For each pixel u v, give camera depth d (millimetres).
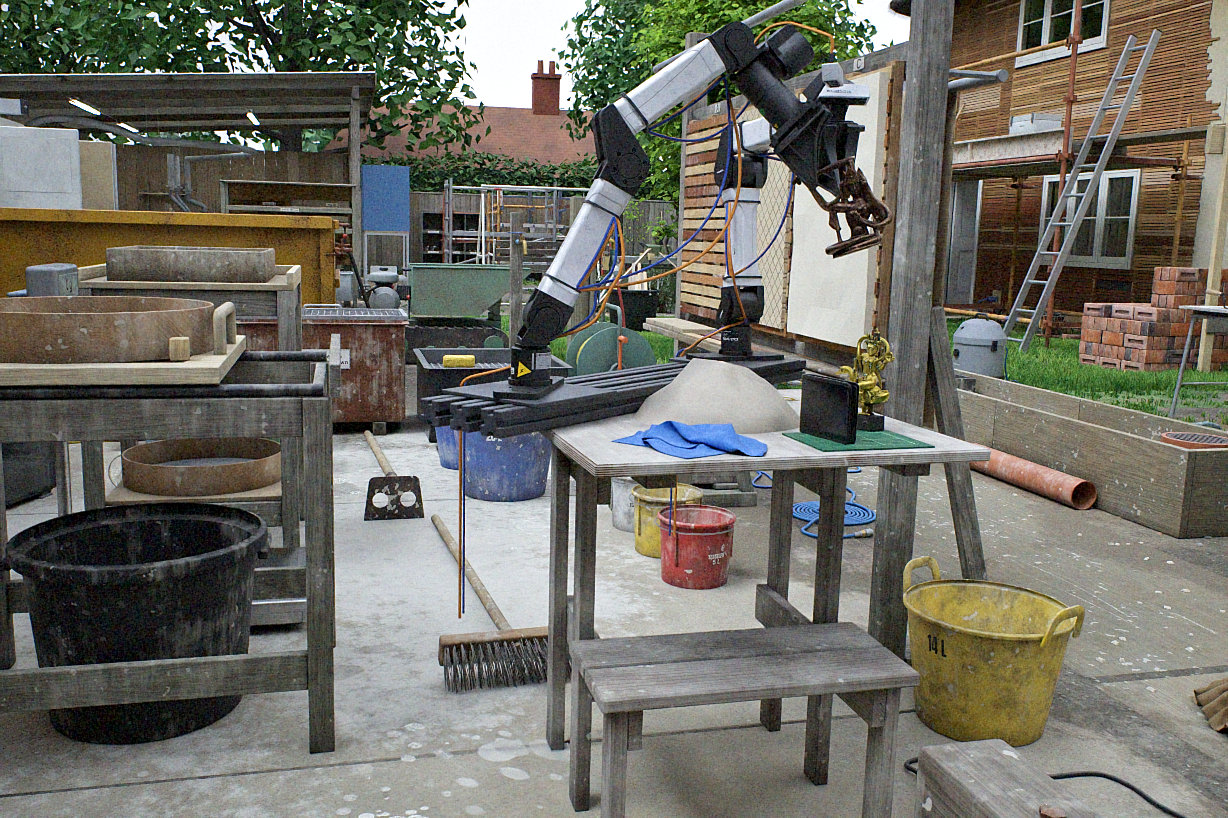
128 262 2801
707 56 1612
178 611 1934
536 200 20999
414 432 5040
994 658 1987
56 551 2133
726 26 1609
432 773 1889
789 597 2867
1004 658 1983
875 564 2325
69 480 2549
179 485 2938
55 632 1914
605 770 1561
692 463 1402
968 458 1530
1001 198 12853
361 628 2562
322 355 2337
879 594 2309
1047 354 8982
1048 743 2067
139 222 5408
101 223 5418
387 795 1812
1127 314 8229
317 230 5681
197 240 5551
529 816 1759
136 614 1898
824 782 1885
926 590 2251
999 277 12914
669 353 8709
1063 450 4112
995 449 4541
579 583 1716
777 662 1640
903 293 2197
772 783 1887
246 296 2858
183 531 2284
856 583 3000
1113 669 2439
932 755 1071
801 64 1652
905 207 2181
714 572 2911
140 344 1842
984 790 1003
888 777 1653
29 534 2088
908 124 2165
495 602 2766
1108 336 8305
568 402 1625
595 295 1635
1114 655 2522
